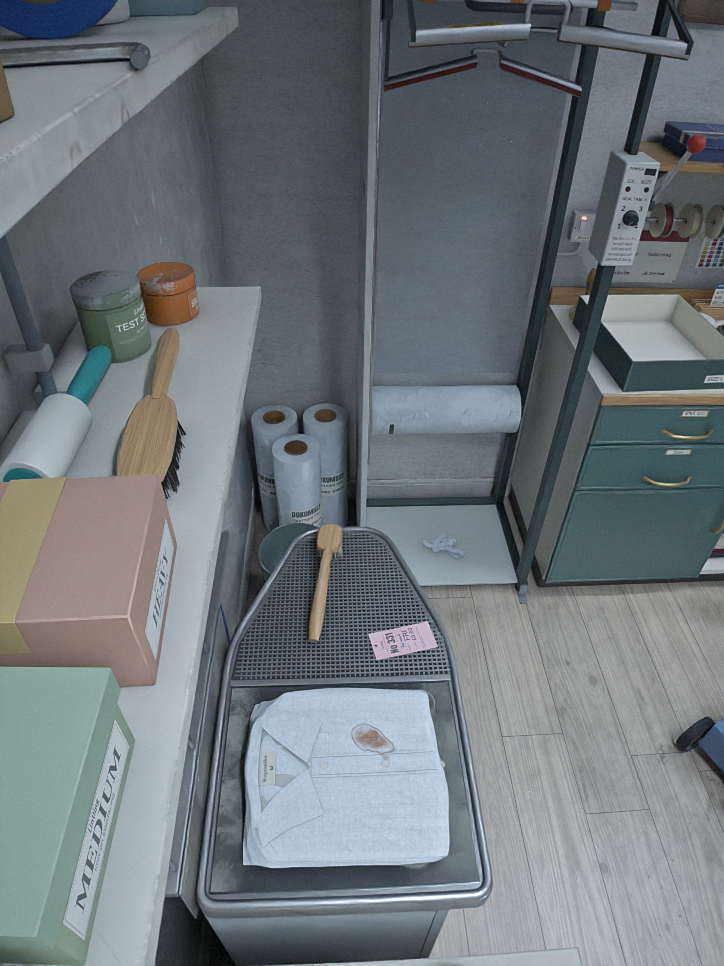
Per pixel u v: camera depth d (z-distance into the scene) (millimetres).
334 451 2180
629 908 1493
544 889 1528
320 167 1750
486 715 1887
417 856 732
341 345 2130
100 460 573
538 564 2220
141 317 692
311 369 2187
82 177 796
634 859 1579
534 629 2124
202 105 1562
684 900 1504
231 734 877
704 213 1873
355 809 770
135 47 313
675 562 2116
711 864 1566
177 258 1307
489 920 1476
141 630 378
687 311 1875
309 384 2227
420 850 736
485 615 2166
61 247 734
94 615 353
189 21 509
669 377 1641
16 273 554
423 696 888
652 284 2025
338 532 1119
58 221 725
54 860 257
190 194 1430
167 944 1098
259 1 1482
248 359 723
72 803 276
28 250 651
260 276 1956
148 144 1092
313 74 1595
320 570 1063
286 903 720
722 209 1737
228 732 879
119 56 322
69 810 273
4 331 603
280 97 1627
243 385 680
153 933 305
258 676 953
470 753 863
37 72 302
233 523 1999
